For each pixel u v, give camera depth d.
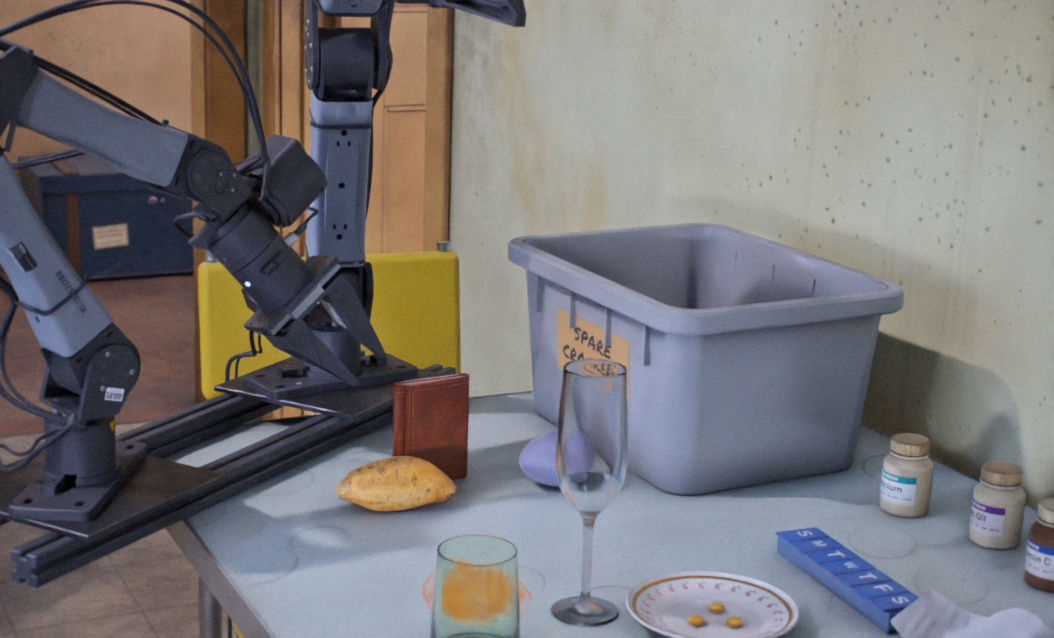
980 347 1.869
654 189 2.479
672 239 2.052
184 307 5.353
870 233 2.029
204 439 1.851
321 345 1.689
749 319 1.678
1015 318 1.815
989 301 1.850
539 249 1.969
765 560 1.582
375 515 1.659
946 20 1.877
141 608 3.206
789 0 2.140
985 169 1.839
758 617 1.447
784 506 1.719
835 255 2.095
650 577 1.535
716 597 1.481
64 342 1.538
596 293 1.767
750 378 1.723
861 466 1.844
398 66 4.074
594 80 2.617
